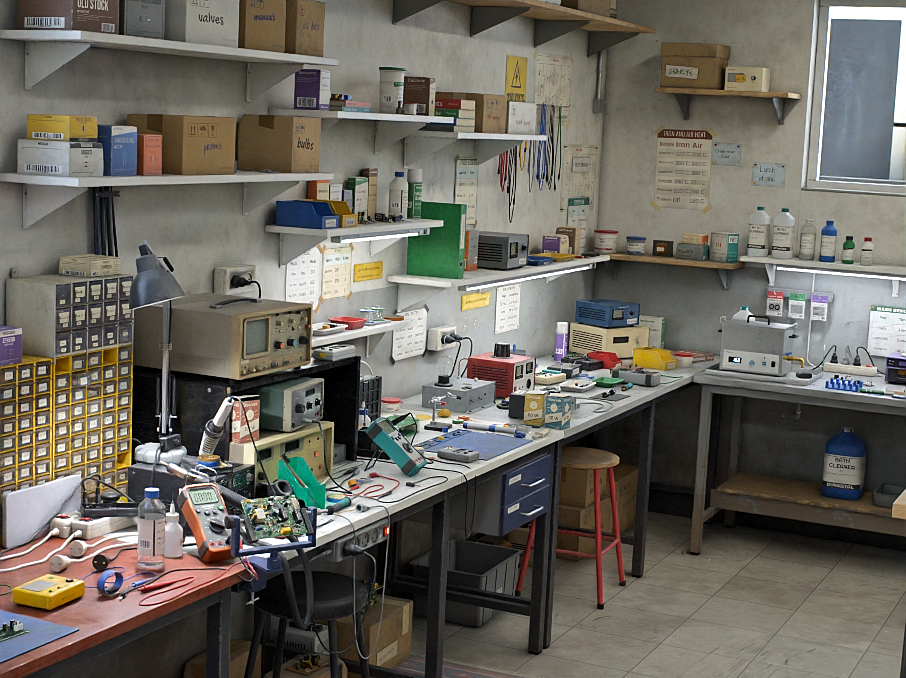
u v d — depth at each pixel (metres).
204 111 4.273
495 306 6.238
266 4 4.111
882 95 10.118
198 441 3.918
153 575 3.316
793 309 6.805
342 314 5.103
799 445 6.906
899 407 6.097
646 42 7.014
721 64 6.734
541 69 6.412
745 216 6.901
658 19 6.977
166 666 4.386
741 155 6.879
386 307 5.381
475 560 5.838
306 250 4.675
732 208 6.923
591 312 6.771
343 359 4.405
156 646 4.331
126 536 3.608
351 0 4.939
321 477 4.214
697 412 7.100
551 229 6.700
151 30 3.697
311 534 3.393
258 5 4.077
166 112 4.116
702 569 6.330
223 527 3.456
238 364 3.880
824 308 6.748
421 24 5.395
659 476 7.215
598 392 5.895
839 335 6.774
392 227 4.888
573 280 7.007
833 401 6.211
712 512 6.688
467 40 5.744
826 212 6.741
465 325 5.994
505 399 5.486
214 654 3.404
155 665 4.336
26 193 3.642
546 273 6.051
